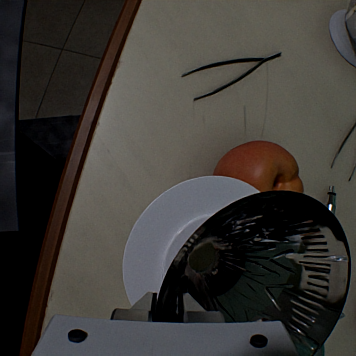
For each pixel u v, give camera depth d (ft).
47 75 3.950
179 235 0.667
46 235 0.969
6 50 1.172
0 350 3.422
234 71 1.132
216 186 0.699
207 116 1.094
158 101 1.073
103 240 0.992
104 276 0.978
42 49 3.978
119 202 1.014
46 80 3.940
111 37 1.080
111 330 0.352
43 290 0.940
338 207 1.135
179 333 0.355
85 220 0.990
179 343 0.336
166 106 1.076
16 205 1.114
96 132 1.028
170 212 0.669
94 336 0.337
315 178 1.132
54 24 4.044
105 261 0.984
